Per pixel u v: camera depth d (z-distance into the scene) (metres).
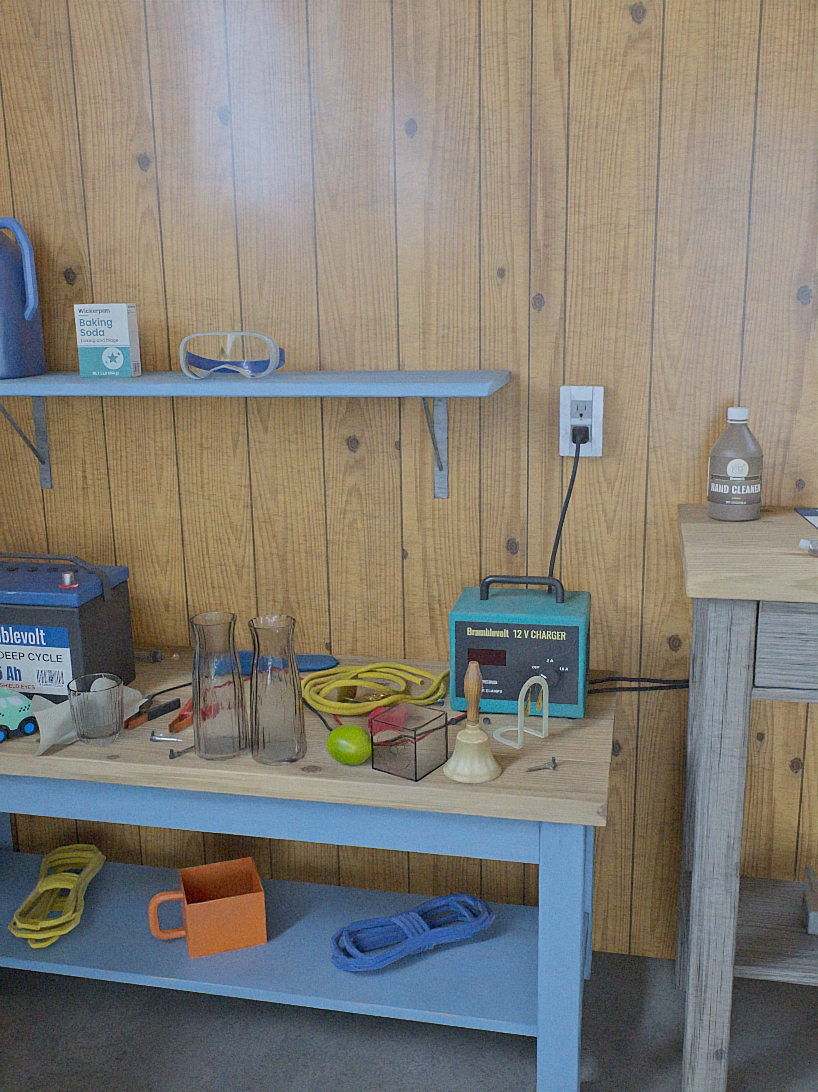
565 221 1.688
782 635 1.364
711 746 1.415
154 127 1.794
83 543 2.013
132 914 1.882
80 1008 1.850
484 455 1.806
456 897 1.839
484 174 1.697
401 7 1.665
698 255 1.657
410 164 1.718
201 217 1.814
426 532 1.861
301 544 1.917
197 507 1.944
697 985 1.503
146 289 1.865
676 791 1.875
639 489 1.763
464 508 1.836
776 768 1.826
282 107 1.741
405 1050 1.733
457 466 1.821
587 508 1.790
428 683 1.801
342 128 1.728
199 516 1.948
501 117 1.671
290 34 1.710
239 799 1.532
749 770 1.838
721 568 1.346
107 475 1.968
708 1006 1.507
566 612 1.609
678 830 1.892
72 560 1.707
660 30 1.594
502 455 1.799
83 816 1.598
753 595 1.326
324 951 1.766
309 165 1.753
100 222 1.854
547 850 1.437
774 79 1.577
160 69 1.769
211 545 1.956
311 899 1.918
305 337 1.824
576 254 1.696
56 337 1.924
